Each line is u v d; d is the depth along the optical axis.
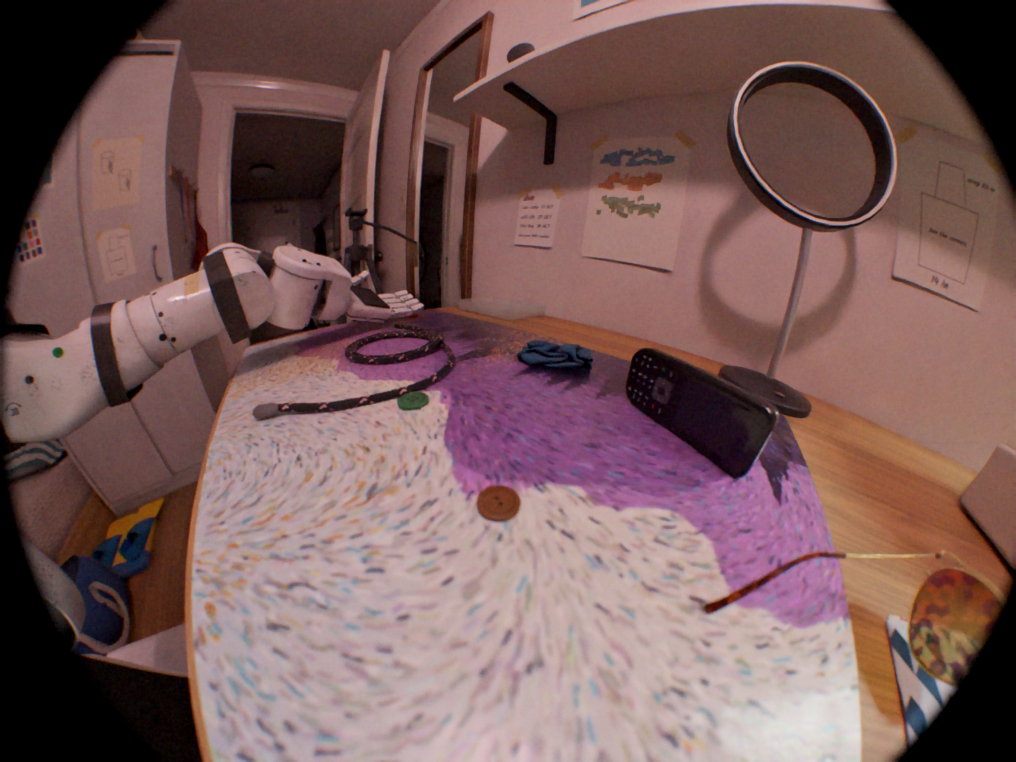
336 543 0.083
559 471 0.141
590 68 0.253
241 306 0.177
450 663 0.052
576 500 0.122
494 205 0.640
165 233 0.346
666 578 0.081
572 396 0.228
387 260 1.174
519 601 0.075
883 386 0.198
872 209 0.108
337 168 1.953
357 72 0.738
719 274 0.366
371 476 0.122
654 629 0.062
